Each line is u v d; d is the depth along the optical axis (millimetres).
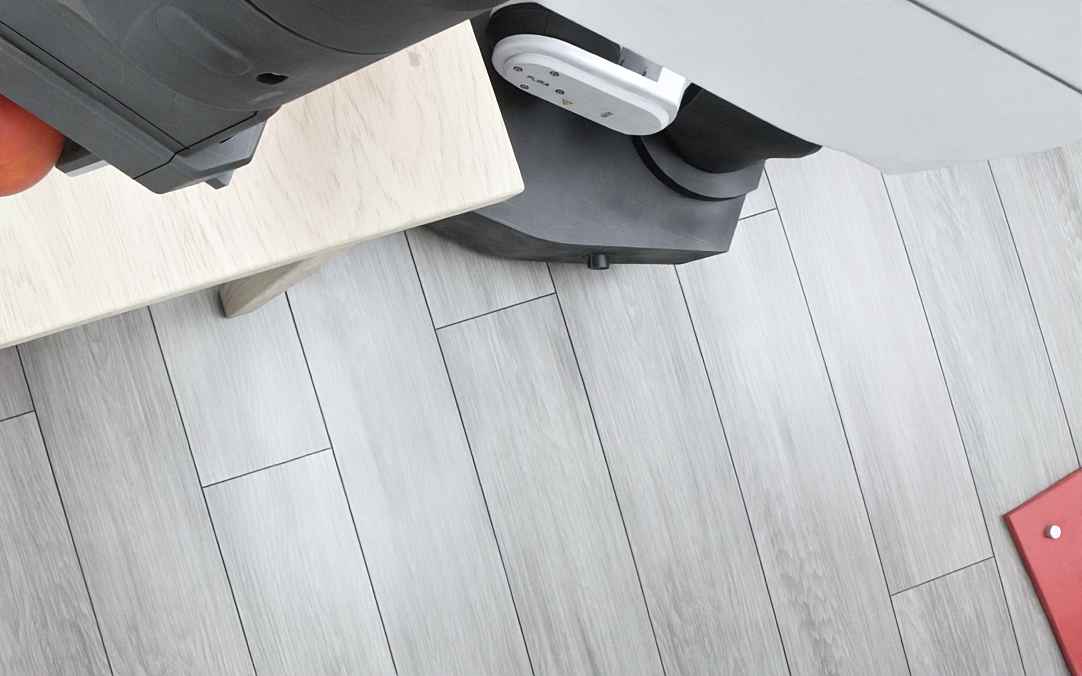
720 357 1326
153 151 288
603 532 1312
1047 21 105
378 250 1326
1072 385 1331
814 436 1322
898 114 127
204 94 223
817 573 1313
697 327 1327
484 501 1312
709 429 1321
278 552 1305
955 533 1318
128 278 565
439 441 1315
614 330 1325
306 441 1312
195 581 1301
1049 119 117
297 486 1309
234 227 567
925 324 1332
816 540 1315
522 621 1304
